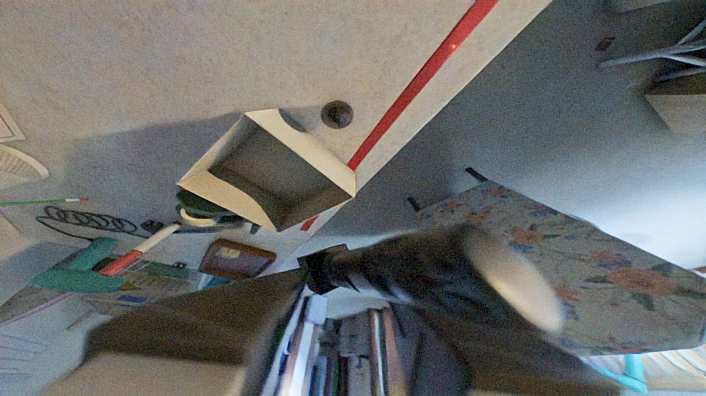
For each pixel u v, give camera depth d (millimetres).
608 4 665
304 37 165
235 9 154
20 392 767
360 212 1544
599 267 442
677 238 1673
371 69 180
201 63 181
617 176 1212
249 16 156
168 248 448
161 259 492
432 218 1084
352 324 3853
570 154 1109
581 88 866
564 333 387
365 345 3397
